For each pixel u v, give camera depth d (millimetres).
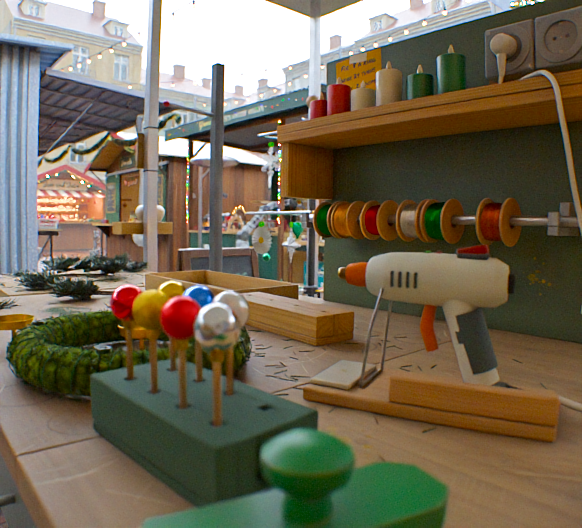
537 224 693
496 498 300
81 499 294
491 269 437
